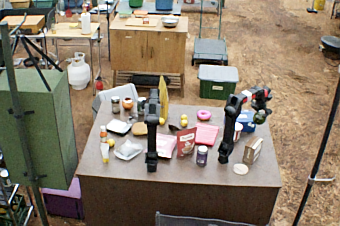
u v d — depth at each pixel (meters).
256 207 2.417
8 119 2.248
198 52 5.546
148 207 2.462
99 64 5.195
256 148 2.418
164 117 2.835
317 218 3.319
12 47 2.101
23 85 2.210
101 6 5.562
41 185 2.534
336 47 6.043
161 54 4.576
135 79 5.074
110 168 2.386
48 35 4.549
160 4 5.358
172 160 2.476
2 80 2.256
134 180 2.323
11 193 2.734
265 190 2.332
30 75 2.315
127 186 2.370
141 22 4.565
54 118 2.223
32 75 2.316
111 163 2.426
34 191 2.471
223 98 4.977
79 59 5.066
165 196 2.398
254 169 2.424
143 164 2.431
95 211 2.519
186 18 4.786
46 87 2.156
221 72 4.970
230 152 2.428
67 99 2.438
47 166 2.431
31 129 2.277
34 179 2.414
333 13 8.369
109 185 2.376
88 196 2.444
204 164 2.426
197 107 3.006
